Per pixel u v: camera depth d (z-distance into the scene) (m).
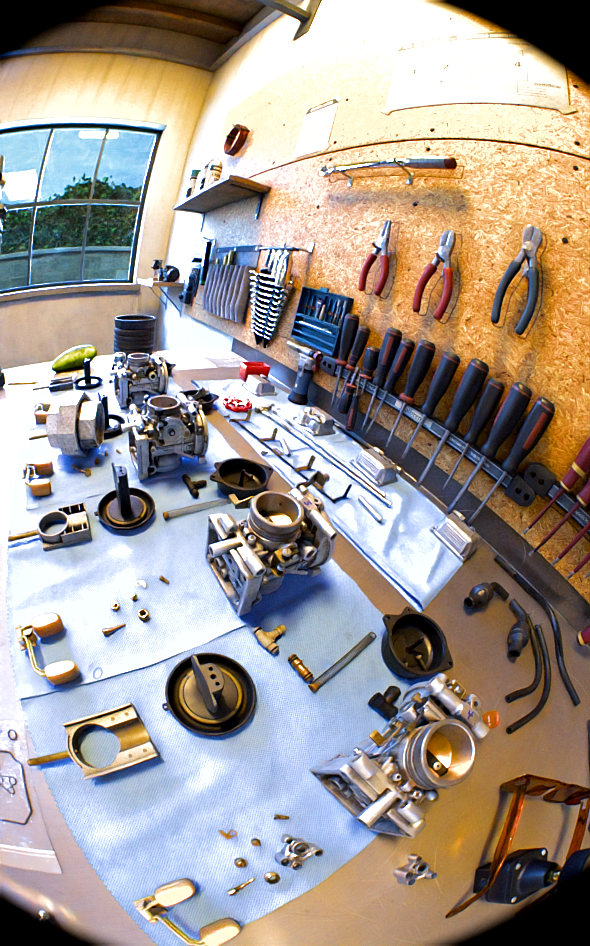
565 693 0.194
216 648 0.231
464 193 0.281
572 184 0.126
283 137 0.530
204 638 0.236
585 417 0.255
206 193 0.723
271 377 0.872
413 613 0.270
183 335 1.502
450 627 0.287
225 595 0.279
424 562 0.369
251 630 0.254
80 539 0.278
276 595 0.292
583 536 0.273
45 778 0.093
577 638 0.249
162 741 0.153
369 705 0.206
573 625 0.285
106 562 0.270
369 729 0.187
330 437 0.613
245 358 0.980
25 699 0.136
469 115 0.173
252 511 0.246
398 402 0.510
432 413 0.453
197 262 1.077
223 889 0.059
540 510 0.335
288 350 0.766
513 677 0.227
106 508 0.321
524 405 0.312
